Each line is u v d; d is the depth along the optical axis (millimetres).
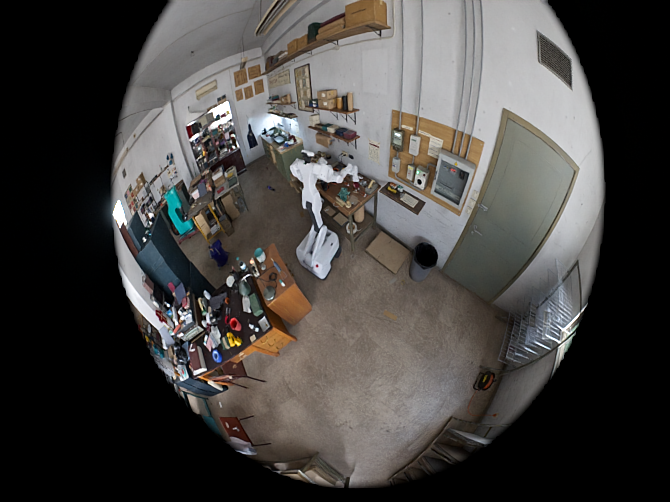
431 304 1812
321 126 2660
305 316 1772
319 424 671
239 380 816
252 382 884
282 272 1464
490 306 1511
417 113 1538
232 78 3369
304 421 667
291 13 1945
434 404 765
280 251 2542
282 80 3446
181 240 2215
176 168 2724
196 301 888
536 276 825
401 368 1243
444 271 2093
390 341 1525
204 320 801
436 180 1541
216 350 630
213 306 962
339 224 2693
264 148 5184
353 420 756
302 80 2798
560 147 416
